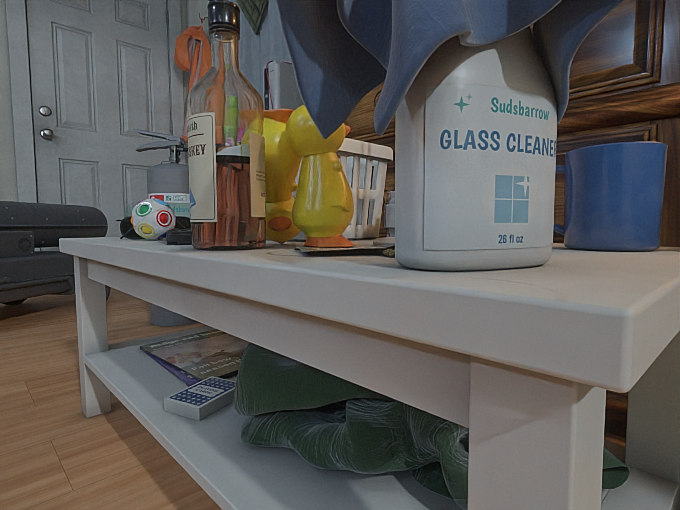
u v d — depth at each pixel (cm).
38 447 70.7
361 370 26.1
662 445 40.7
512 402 17.5
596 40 72.8
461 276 20.6
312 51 23.9
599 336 13.2
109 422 79.5
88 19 255.2
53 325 156.5
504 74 22.1
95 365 74.3
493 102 21.8
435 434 36.2
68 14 248.0
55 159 247.3
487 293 16.1
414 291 18.5
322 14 24.8
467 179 21.7
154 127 285.7
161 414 55.0
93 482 61.1
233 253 37.4
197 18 285.8
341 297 22.1
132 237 73.0
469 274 21.4
